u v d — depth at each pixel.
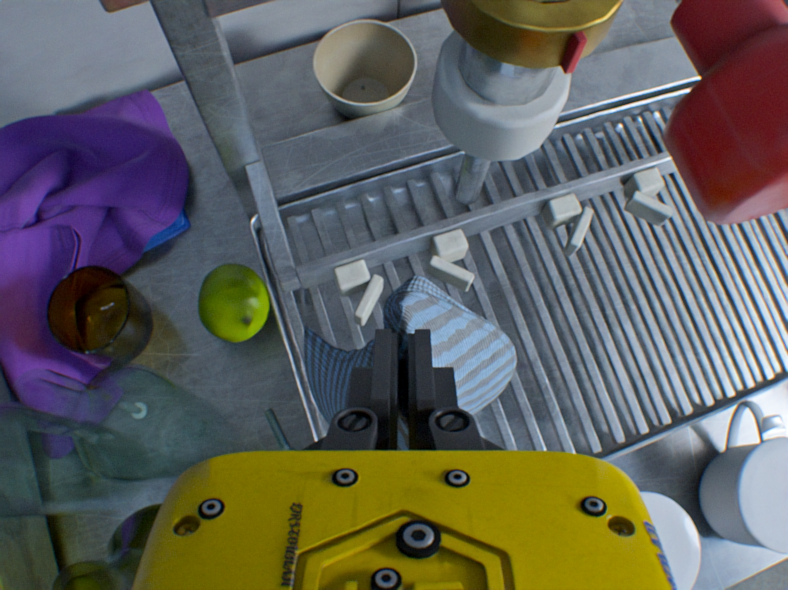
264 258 0.613
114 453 0.579
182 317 0.616
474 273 0.598
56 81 0.675
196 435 0.586
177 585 0.107
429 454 0.136
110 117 0.617
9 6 0.556
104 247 0.619
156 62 0.711
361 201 0.616
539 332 0.604
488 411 0.582
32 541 0.506
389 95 0.682
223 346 0.609
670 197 0.646
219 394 0.597
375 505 0.123
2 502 0.482
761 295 0.619
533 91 0.171
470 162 0.230
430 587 0.105
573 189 0.506
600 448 0.557
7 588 0.445
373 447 0.165
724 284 0.605
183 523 0.123
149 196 0.610
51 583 0.511
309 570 0.109
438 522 0.119
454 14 0.145
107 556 0.553
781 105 0.071
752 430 0.598
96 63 0.675
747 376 0.577
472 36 0.145
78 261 0.574
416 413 0.178
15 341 0.561
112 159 0.626
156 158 0.610
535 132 0.183
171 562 0.112
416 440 0.178
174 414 0.590
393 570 0.109
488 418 0.581
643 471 0.586
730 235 0.616
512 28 0.135
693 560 0.473
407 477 0.130
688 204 0.625
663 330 0.607
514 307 0.590
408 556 0.113
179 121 0.675
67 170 0.627
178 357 0.605
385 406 0.175
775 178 0.075
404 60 0.647
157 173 0.611
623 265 0.604
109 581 0.546
